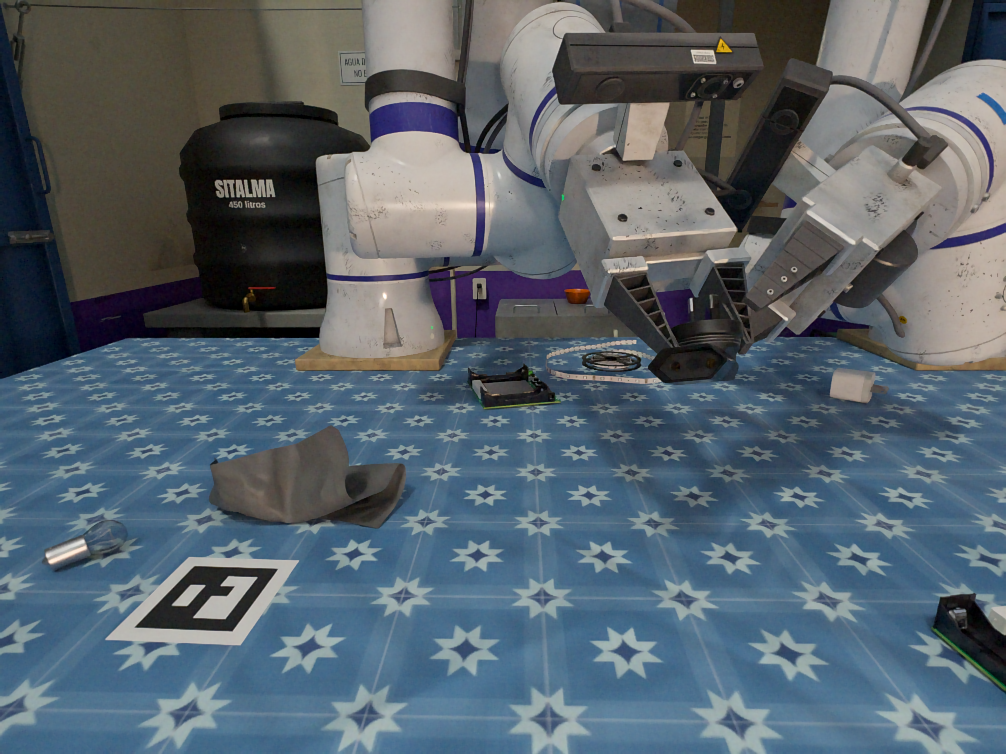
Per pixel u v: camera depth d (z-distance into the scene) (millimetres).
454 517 430
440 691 274
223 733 253
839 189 342
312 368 827
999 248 441
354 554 384
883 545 389
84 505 452
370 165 509
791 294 371
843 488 469
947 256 451
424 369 823
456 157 532
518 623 319
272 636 311
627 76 326
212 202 2231
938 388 725
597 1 1872
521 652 298
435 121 519
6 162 1720
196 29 2942
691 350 301
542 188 512
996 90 406
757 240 622
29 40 2024
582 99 339
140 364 873
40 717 262
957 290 461
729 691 273
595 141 396
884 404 668
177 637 310
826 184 343
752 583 351
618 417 633
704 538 400
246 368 846
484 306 3304
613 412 649
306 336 3398
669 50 329
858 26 535
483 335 3355
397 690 275
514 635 310
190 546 395
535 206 529
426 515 433
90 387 760
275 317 2284
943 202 378
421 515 433
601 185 367
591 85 329
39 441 580
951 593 341
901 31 526
